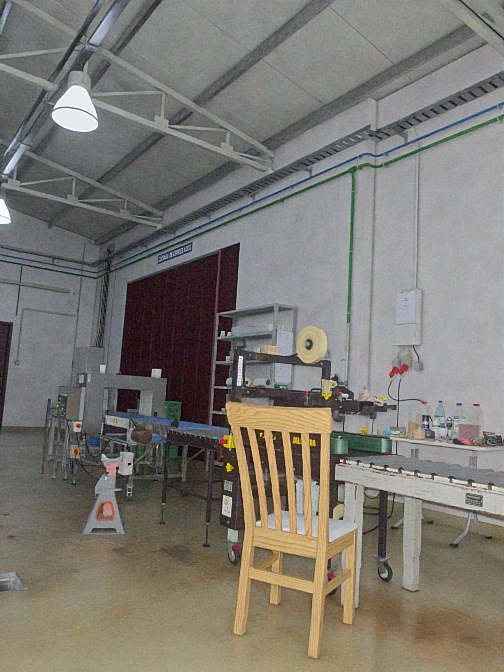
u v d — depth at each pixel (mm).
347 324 5638
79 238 12336
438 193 5120
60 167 8771
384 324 5478
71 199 8862
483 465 4429
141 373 9981
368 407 3010
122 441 5142
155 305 9799
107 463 3892
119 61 5888
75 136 7994
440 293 4972
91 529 3696
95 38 4420
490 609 2695
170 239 9387
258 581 2927
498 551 3830
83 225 11707
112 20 4189
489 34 4238
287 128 6800
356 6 4792
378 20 4899
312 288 6234
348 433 3319
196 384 8231
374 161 5838
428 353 5002
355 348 5557
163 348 9339
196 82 6256
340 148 5913
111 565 3043
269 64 5737
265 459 3240
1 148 8812
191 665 1970
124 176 9007
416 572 2916
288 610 2546
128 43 5813
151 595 2631
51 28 5793
